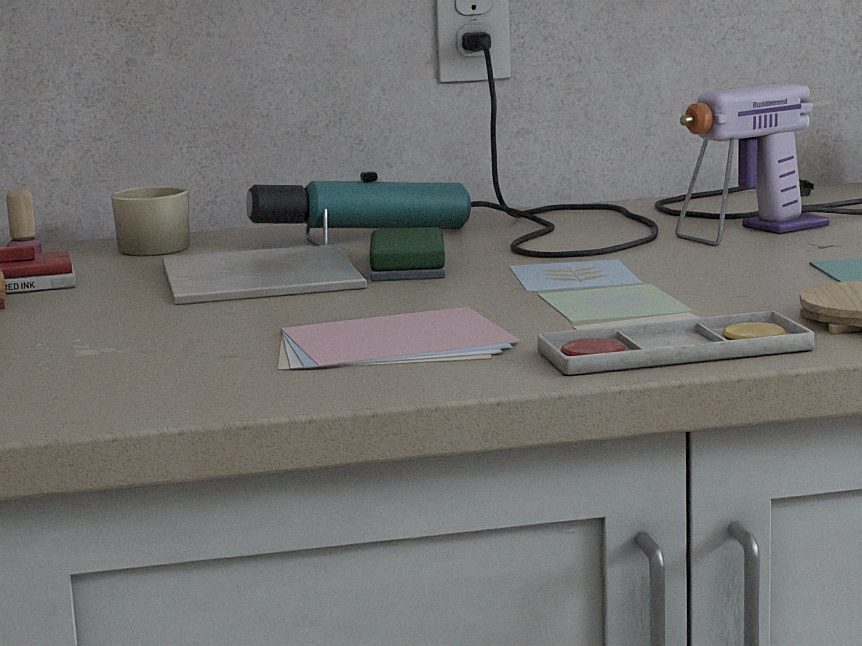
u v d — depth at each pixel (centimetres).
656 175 170.7
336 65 162.2
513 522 109.8
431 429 104.8
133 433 101.4
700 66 169.0
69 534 104.4
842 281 130.5
